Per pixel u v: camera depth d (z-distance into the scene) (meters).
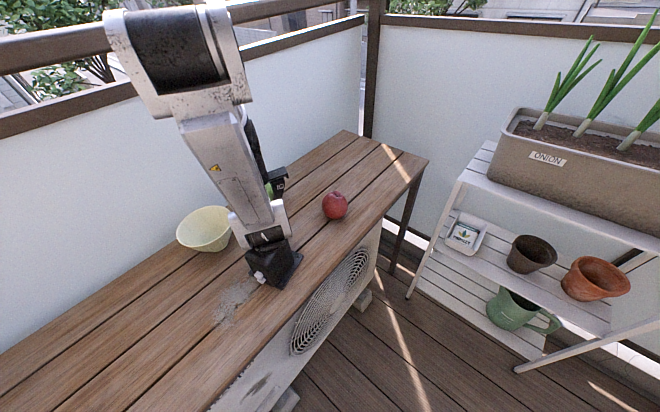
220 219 0.572
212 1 0.192
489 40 0.629
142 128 0.469
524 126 0.570
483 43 0.640
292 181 0.718
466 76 0.709
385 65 0.849
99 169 0.447
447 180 0.957
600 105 0.474
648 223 0.459
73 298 0.510
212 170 0.251
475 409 0.886
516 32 0.581
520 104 0.665
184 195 0.596
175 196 0.579
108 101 0.407
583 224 0.499
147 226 0.560
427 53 0.741
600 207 0.492
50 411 0.366
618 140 0.509
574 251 0.799
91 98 0.390
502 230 0.874
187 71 0.202
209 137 0.218
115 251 0.532
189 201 0.613
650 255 0.634
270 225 0.397
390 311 1.149
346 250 0.539
